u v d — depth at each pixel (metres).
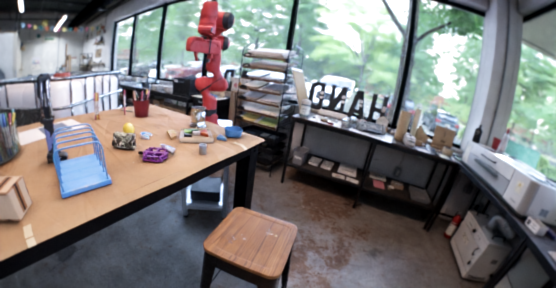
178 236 1.414
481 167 1.133
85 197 0.429
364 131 2.022
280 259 0.675
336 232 1.733
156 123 1.171
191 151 0.868
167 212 1.645
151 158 0.703
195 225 1.576
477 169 1.188
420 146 1.844
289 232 0.826
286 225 0.866
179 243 1.349
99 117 1.071
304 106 2.215
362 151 2.528
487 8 1.289
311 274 1.263
